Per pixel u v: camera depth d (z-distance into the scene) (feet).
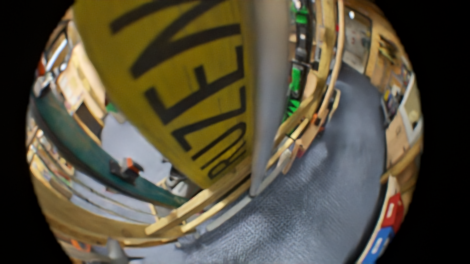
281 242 1.654
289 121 1.517
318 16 5.265
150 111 0.492
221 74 0.624
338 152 2.486
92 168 0.416
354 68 5.730
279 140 1.555
